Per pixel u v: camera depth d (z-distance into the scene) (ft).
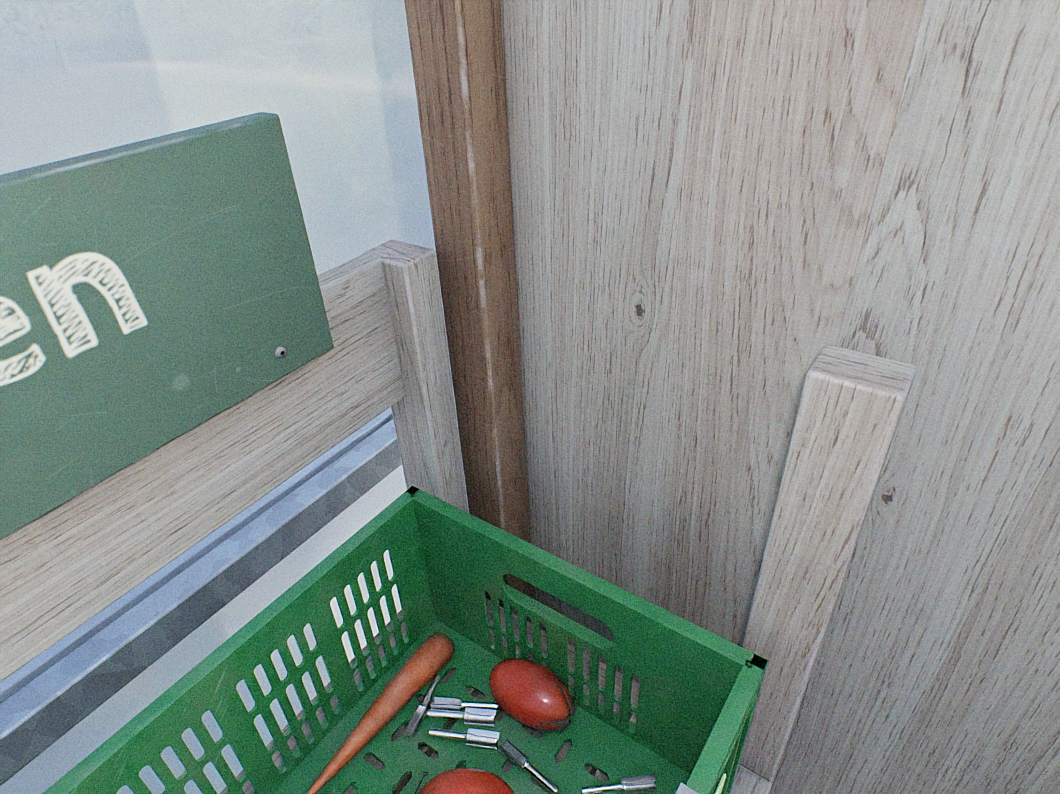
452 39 1.316
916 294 1.201
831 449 1.119
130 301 1.046
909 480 1.387
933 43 1.012
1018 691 1.489
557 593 1.600
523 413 1.971
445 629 2.040
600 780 1.656
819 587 1.282
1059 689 1.429
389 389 1.702
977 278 1.134
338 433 1.596
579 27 1.309
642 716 1.653
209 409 1.224
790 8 1.094
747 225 1.314
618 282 1.556
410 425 1.817
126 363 1.072
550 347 1.784
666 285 1.486
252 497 1.436
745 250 1.342
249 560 1.981
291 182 1.224
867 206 1.175
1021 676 1.466
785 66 1.140
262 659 1.492
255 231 1.193
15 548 1.066
